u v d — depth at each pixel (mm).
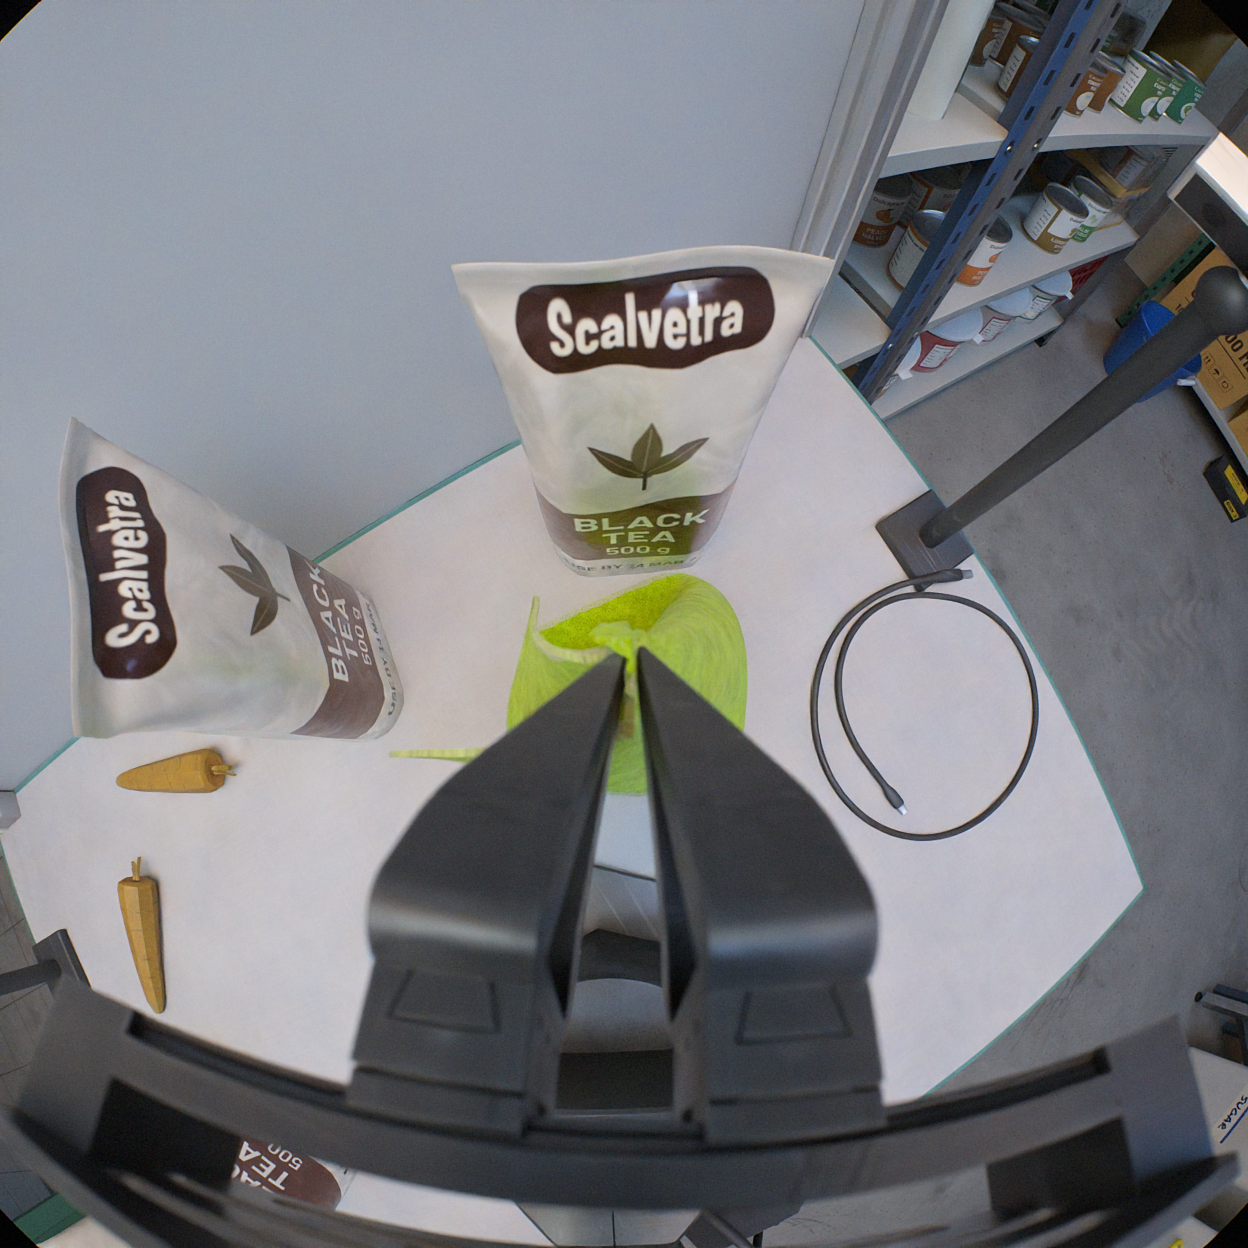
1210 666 1160
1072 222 739
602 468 245
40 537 208
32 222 100
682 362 190
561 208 244
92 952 329
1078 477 1272
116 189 115
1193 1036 921
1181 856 1050
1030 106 344
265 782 367
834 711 380
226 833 358
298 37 108
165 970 331
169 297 166
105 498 165
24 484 179
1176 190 109
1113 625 1185
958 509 339
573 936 86
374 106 149
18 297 117
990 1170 54
